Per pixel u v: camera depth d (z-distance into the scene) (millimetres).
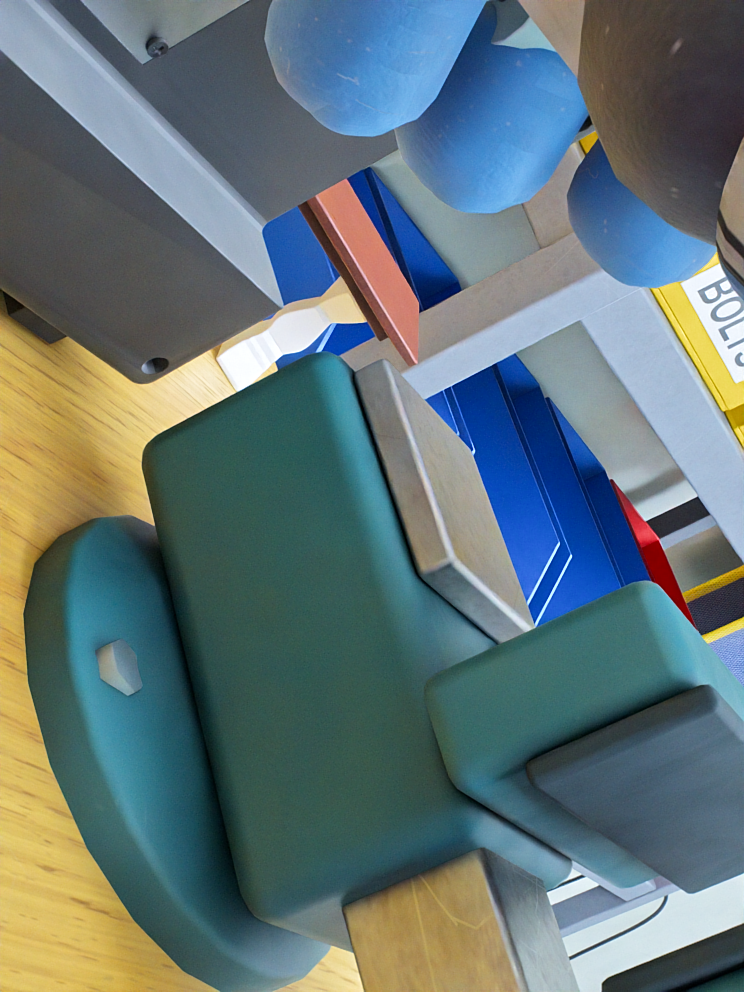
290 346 590
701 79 66
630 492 1554
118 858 349
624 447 1481
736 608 1705
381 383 391
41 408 430
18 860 323
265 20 399
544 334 678
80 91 374
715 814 347
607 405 1414
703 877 384
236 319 447
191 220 408
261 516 383
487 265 1209
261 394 398
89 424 454
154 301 428
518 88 135
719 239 69
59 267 404
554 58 134
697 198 70
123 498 452
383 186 1029
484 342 671
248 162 443
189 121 422
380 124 129
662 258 143
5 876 316
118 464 460
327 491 378
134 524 415
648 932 2912
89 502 431
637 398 742
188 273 423
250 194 455
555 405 1295
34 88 350
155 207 396
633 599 311
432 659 353
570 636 314
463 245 1182
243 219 455
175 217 402
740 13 64
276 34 127
